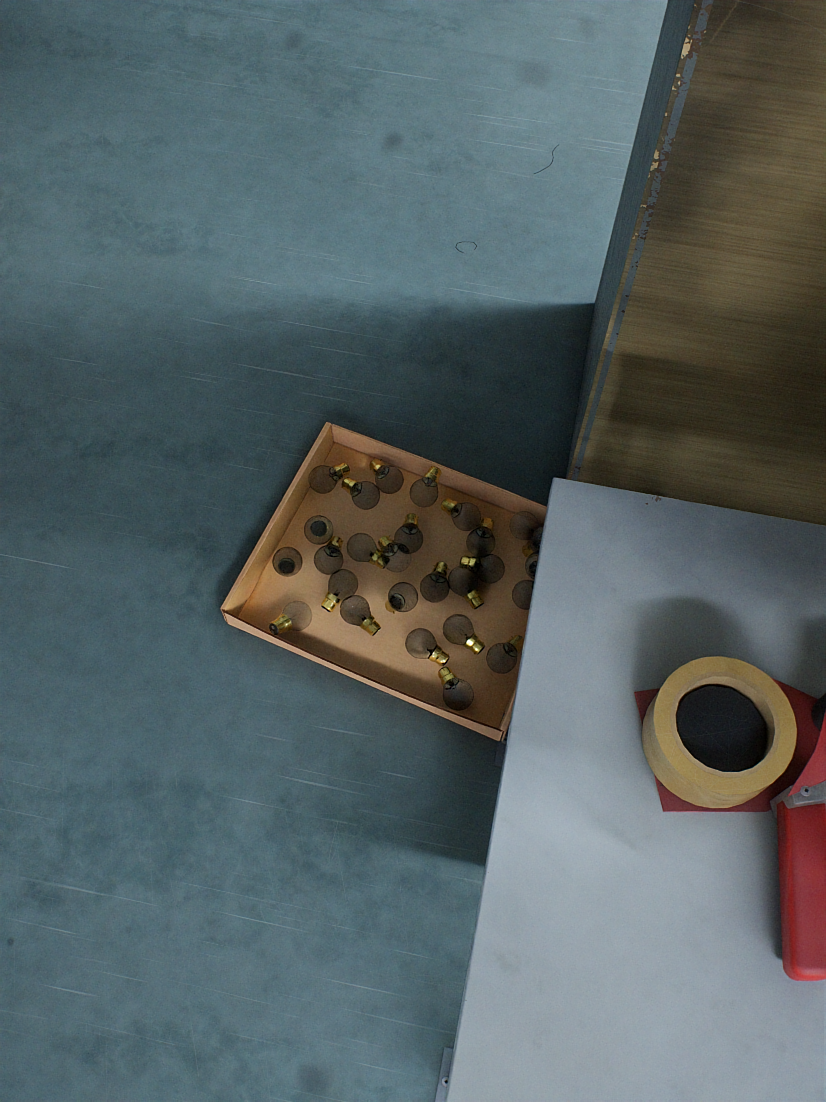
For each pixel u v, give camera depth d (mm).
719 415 1409
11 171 2076
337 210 2038
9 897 1510
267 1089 1409
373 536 1746
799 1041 797
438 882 1521
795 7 887
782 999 809
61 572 1720
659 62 1326
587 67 2201
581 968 817
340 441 1811
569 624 935
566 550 965
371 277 1972
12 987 1460
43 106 2148
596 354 1534
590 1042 796
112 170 2078
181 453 1813
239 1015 1447
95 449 1816
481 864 1531
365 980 1466
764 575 956
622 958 820
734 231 1119
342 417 1845
